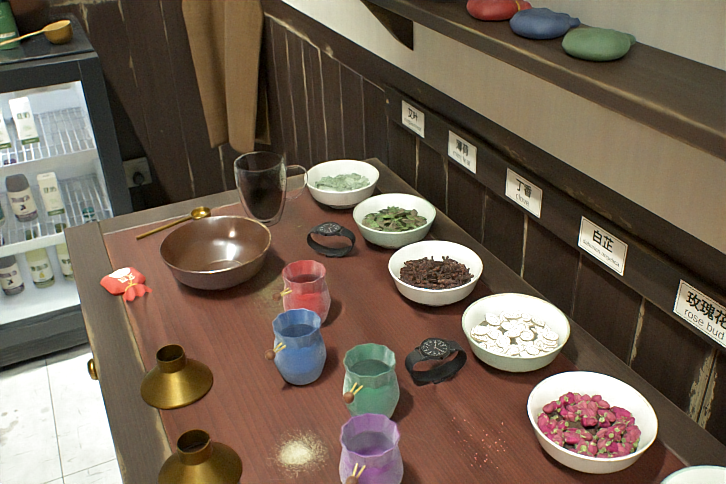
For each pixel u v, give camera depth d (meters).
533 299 0.984
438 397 0.902
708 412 0.861
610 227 0.917
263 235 1.158
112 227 1.299
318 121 1.854
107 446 1.879
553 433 0.802
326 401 0.902
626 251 0.900
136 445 0.849
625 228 0.911
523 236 1.127
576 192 0.982
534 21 0.817
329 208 1.335
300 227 1.278
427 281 1.059
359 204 1.230
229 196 1.388
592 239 0.954
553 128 0.992
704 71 0.718
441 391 0.911
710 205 0.781
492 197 1.182
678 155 0.804
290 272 1.024
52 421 1.963
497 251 1.209
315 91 1.818
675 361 0.890
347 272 1.150
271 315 1.059
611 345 0.996
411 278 1.080
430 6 0.984
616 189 0.909
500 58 0.837
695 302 0.817
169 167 2.609
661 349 0.908
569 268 1.040
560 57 0.772
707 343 0.835
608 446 0.779
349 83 1.606
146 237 1.266
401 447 0.834
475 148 1.164
